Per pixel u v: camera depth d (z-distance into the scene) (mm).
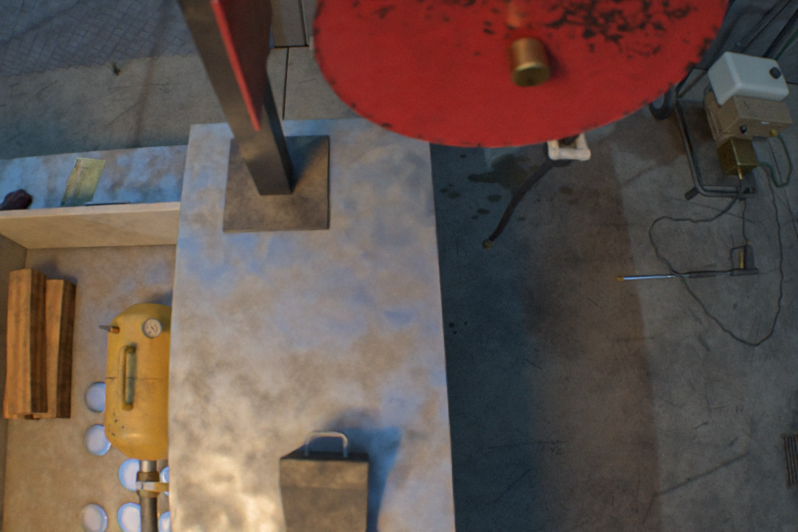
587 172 2521
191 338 852
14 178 1702
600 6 464
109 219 1345
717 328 2312
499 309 2265
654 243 2428
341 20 481
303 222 925
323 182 952
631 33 501
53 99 2443
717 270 2412
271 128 718
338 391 845
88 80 2493
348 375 855
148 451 1178
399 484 804
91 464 1352
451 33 507
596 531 1980
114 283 1535
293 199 938
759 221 2530
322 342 869
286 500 682
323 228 925
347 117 2512
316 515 701
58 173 1722
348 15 474
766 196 2589
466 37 514
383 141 998
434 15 480
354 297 898
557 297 2302
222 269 895
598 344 2246
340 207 948
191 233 911
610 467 2074
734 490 2060
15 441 1344
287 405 831
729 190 2573
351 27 492
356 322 884
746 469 2095
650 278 2351
